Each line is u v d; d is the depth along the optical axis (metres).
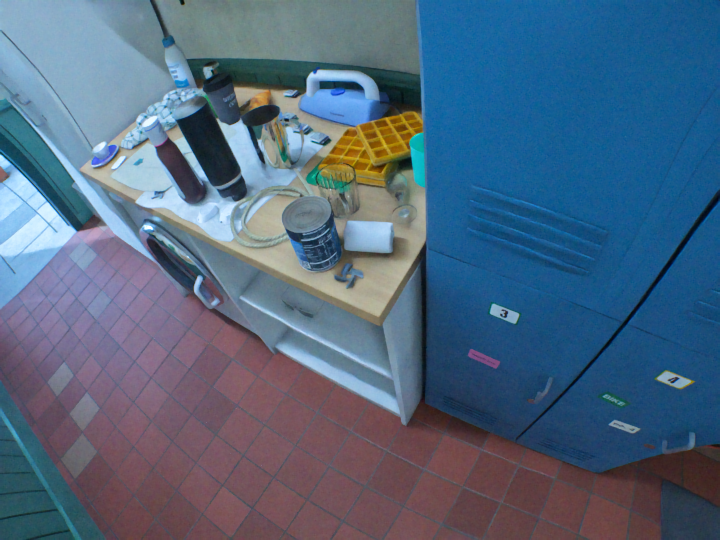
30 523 1.037
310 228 0.640
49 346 1.765
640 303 0.479
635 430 0.725
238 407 1.480
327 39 1.010
